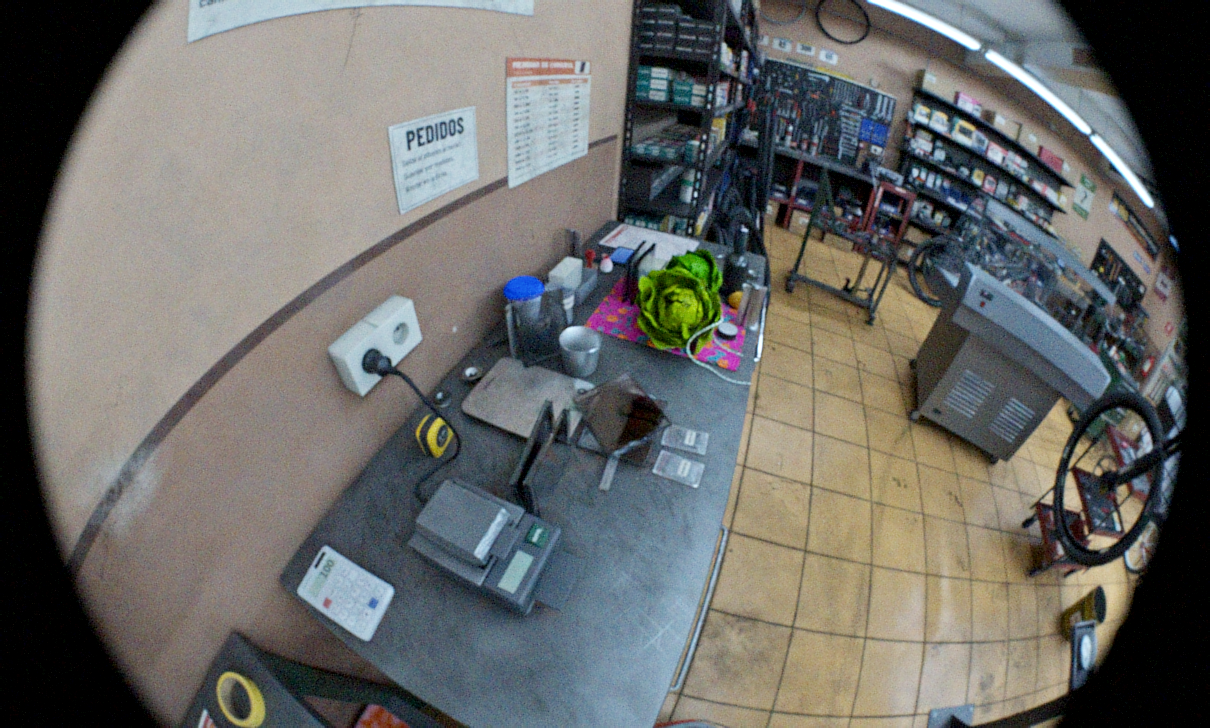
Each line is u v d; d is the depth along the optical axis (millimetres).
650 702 376
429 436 609
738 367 875
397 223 553
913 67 2546
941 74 2404
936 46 2209
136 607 143
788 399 2010
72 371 106
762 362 2229
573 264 1036
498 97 652
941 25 1464
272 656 360
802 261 3367
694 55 1078
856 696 858
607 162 1286
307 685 391
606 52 971
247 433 372
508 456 667
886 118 3098
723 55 1211
